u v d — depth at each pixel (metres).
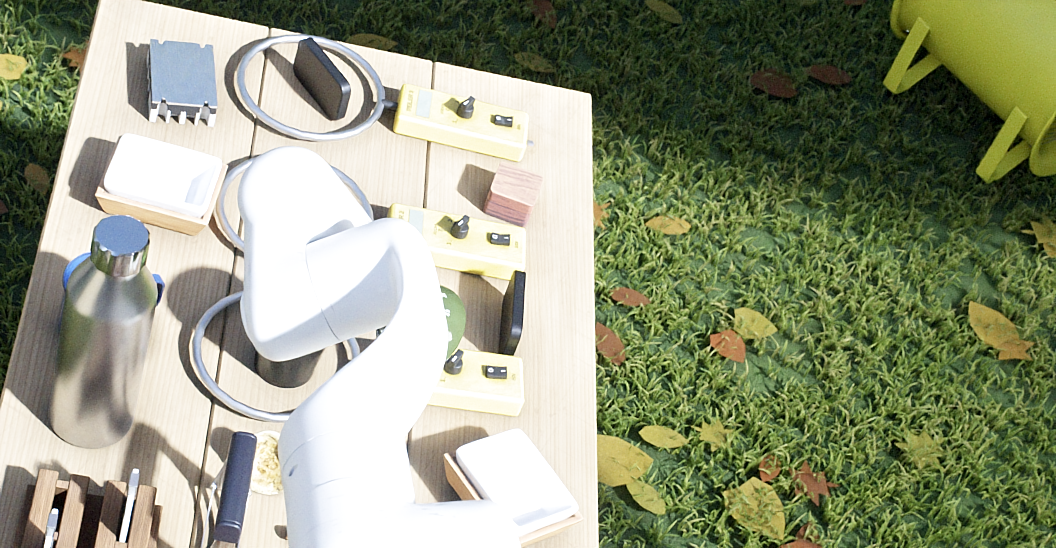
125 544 1.862
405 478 1.290
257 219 1.438
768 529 3.088
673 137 3.641
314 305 1.408
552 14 3.795
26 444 1.956
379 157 2.349
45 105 3.297
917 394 3.375
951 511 3.221
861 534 3.159
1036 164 3.707
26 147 3.226
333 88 2.340
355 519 1.236
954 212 3.711
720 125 3.736
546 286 2.279
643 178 3.584
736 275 3.478
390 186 2.321
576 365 2.210
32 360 2.025
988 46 3.676
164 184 2.197
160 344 2.080
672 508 3.081
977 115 3.948
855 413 3.331
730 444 3.189
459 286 2.244
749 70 3.854
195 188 2.209
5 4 3.459
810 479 3.181
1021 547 3.198
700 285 3.439
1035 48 3.617
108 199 2.149
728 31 3.900
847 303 3.503
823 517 3.162
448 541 1.232
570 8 3.854
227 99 2.348
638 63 3.753
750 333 3.356
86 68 2.322
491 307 2.235
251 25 2.445
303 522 1.252
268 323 1.412
